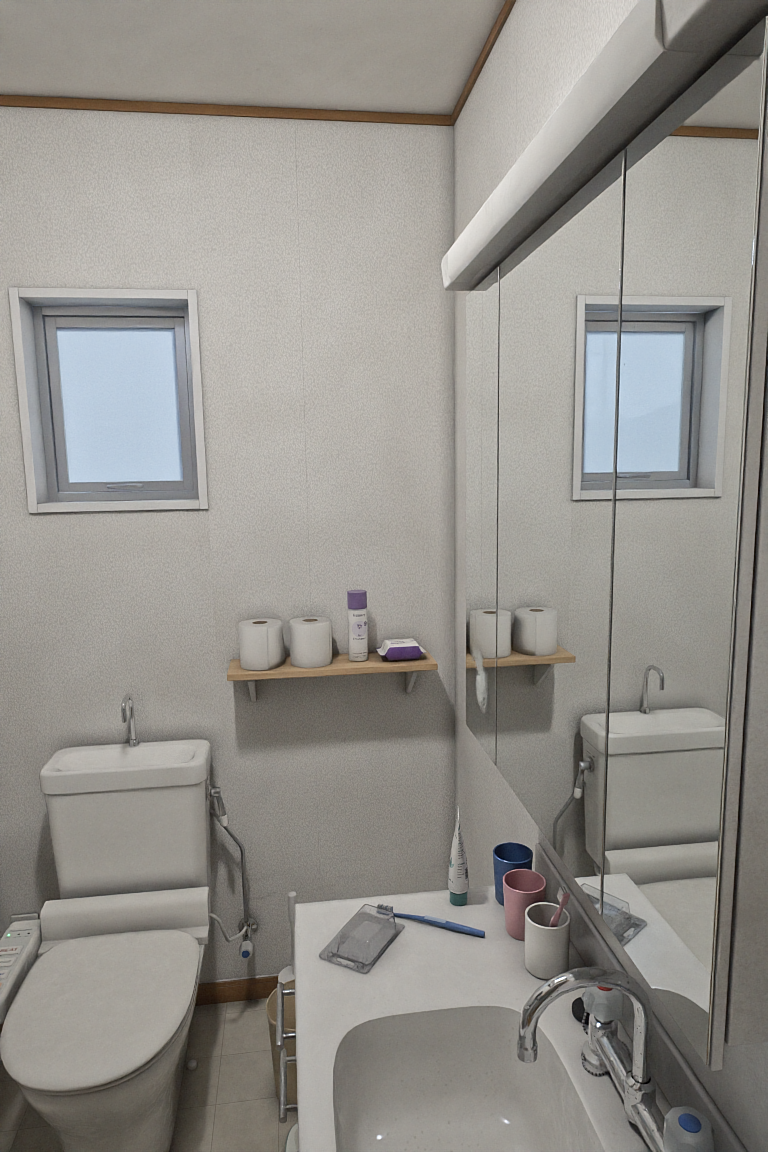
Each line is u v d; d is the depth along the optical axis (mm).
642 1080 830
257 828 2079
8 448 1841
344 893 2144
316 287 1881
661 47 490
